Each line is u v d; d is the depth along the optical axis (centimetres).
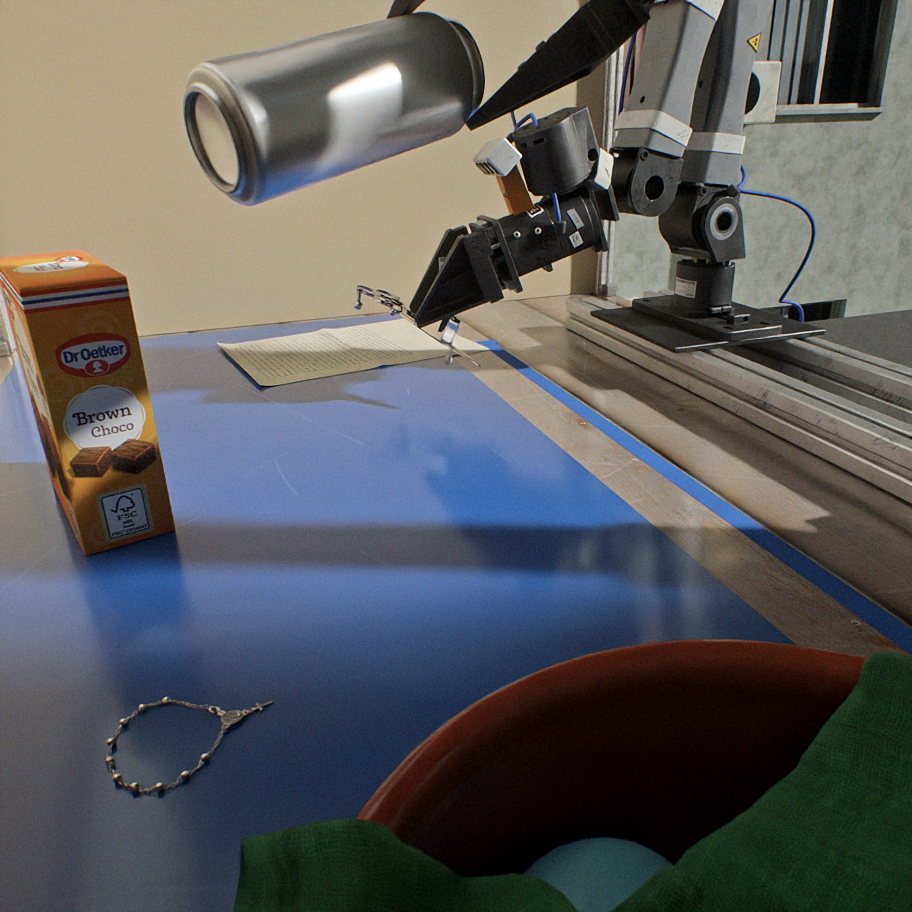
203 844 30.4
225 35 98.7
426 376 86.8
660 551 50.2
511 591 46.3
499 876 20.3
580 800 25.3
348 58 37.1
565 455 65.1
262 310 112.7
